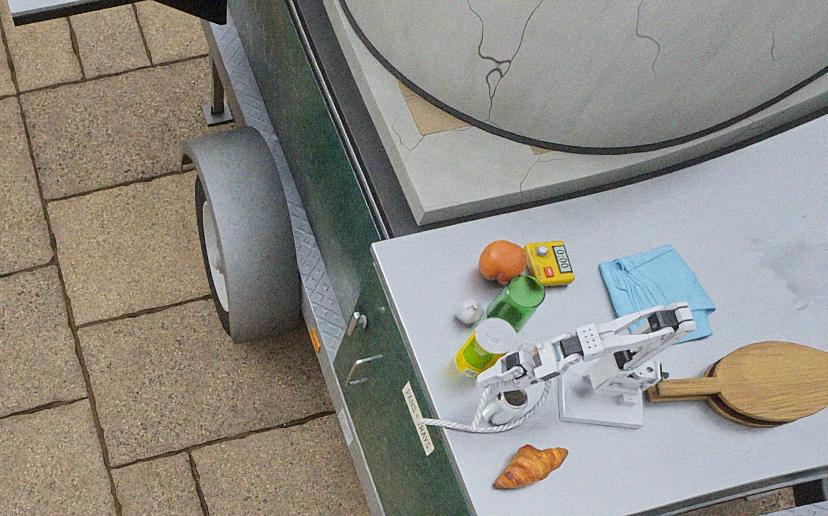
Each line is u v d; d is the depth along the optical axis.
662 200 1.356
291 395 2.332
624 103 1.285
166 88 2.696
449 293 1.301
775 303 1.290
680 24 1.187
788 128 1.447
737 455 1.210
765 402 1.194
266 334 2.008
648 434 1.221
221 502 2.230
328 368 1.843
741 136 1.427
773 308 1.288
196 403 2.326
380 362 1.450
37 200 2.552
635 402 1.203
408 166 1.384
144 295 2.440
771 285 1.300
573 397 1.222
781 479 1.541
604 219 1.346
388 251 1.327
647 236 1.335
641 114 1.307
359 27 1.469
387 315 1.347
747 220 1.339
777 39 1.244
